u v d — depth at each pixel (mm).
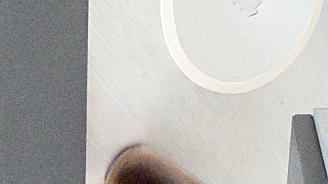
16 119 299
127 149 372
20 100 297
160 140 383
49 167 316
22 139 304
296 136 59
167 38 361
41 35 293
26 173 310
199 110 392
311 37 425
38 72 298
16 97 296
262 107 421
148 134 377
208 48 379
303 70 431
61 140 315
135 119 369
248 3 388
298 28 414
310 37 425
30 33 290
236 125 413
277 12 400
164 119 380
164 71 369
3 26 282
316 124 60
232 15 382
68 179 324
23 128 302
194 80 381
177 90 379
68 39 301
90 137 356
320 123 59
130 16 346
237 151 420
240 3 384
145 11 350
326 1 423
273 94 422
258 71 407
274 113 428
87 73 312
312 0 413
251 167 432
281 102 429
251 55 399
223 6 376
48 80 302
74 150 321
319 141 58
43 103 304
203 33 374
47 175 317
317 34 428
